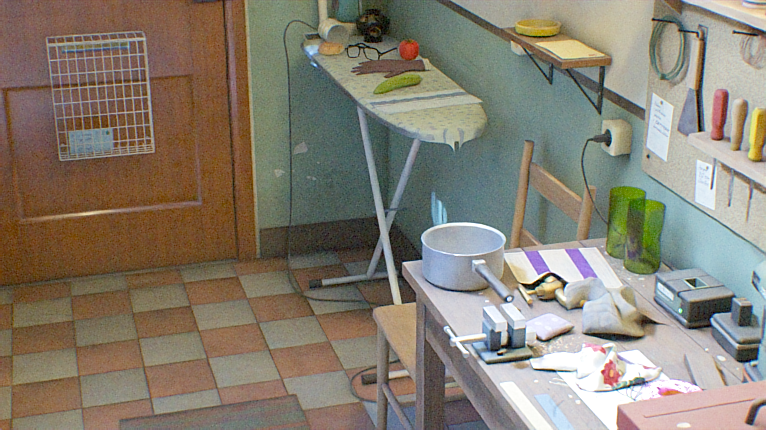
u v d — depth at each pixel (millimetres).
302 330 3879
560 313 2202
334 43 3837
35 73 3965
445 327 2074
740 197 2126
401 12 4082
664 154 2376
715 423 1540
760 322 2134
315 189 4411
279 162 4330
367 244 4546
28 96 3995
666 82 2339
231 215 4352
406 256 4320
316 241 4479
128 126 4007
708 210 2237
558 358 2013
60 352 3741
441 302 2247
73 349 3760
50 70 3866
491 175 3396
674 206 2391
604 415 1857
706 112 2207
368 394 3488
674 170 2346
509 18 3138
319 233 4471
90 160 4134
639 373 1949
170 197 4269
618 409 1584
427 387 2465
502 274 2339
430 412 2490
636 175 2536
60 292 4161
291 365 3656
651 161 2433
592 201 2565
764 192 2052
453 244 2422
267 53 4170
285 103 4256
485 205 3471
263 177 4333
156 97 4122
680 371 1992
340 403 3439
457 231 2413
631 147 2544
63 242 4204
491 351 2038
